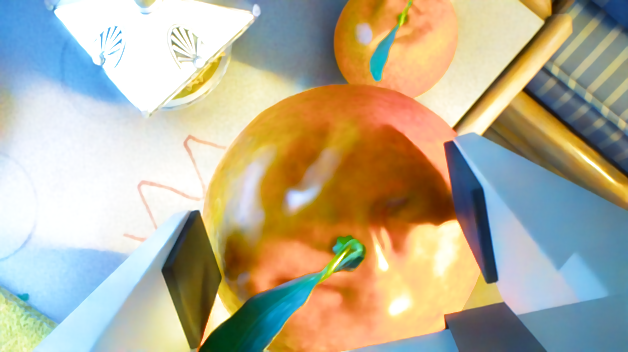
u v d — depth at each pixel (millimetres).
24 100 470
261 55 455
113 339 102
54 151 469
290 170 151
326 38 451
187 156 461
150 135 463
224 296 168
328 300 152
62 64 467
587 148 817
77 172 468
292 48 453
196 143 460
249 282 156
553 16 442
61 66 467
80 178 468
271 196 151
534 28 439
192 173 461
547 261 77
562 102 794
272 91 455
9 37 470
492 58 442
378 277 149
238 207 155
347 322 152
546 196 94
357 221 146
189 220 150
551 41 438
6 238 473
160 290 126
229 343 138
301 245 149
